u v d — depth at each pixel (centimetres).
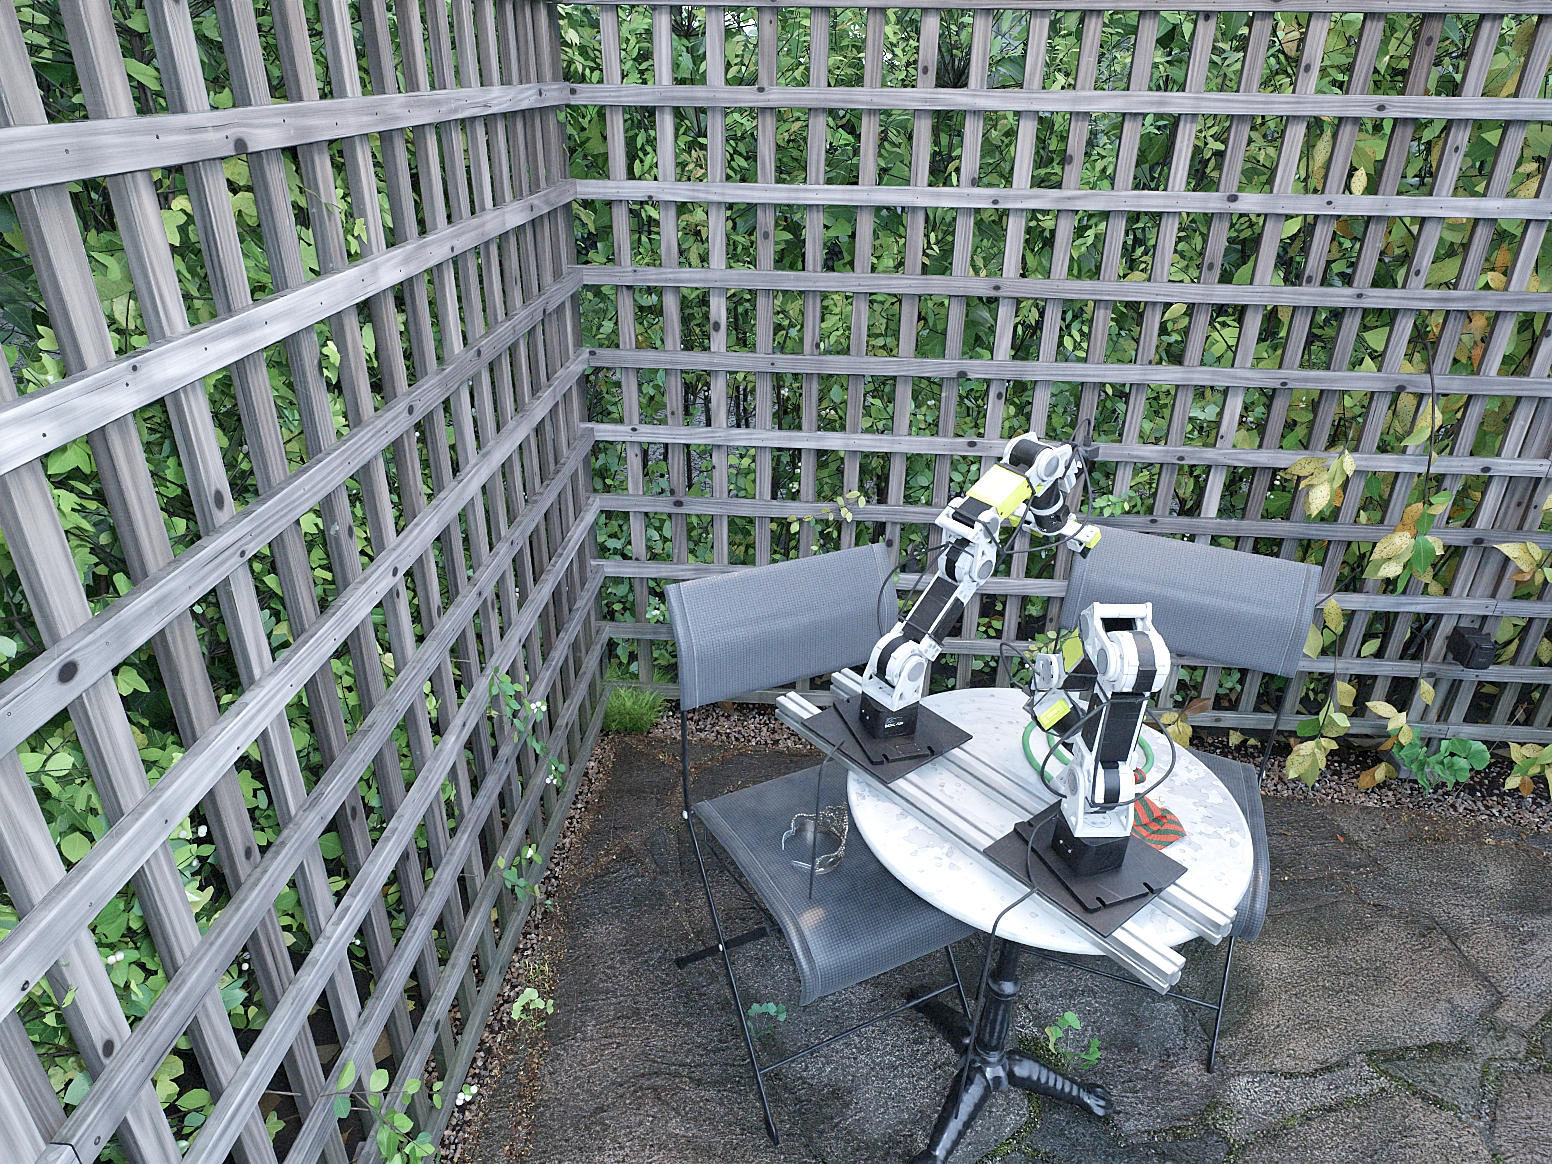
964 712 184.6
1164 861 145.3
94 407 88.5
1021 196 232.8
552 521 241.6
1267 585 208.3
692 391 302.3
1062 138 303.7
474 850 196.0
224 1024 115.8
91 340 90.6
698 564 283.4
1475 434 252.6
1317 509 246.0
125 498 96.1
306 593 129.6
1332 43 245.5
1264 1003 222.2
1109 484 281.9
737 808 196.4
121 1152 133.1
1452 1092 204.8
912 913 176.7
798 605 194.2
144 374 94.6
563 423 244.8
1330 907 249.2
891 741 166.2
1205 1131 194.8
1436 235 232.2
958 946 232.2
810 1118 192.8
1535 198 226.9
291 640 144.8
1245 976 228.6
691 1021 210.8
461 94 167.1
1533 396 245.0
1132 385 253.0
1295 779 295.2
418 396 155.4
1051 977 225.6
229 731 110.4
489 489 198.9
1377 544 253.2
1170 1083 203.3
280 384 142.1
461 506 175.0
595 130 319.0
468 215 178.0
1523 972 233.6
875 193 234.7
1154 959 129.8
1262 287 238.0
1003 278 241.7
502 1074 197.9
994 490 162.3
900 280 243.3
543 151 237.8
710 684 188.6
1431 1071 208.9
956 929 179.9
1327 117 232.4
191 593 102.7
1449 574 285.8
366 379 142.9
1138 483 270.0
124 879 94.9
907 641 163.3
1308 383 247.3
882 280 243.6
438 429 169.0
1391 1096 203.3
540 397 219.0
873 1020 201.7
